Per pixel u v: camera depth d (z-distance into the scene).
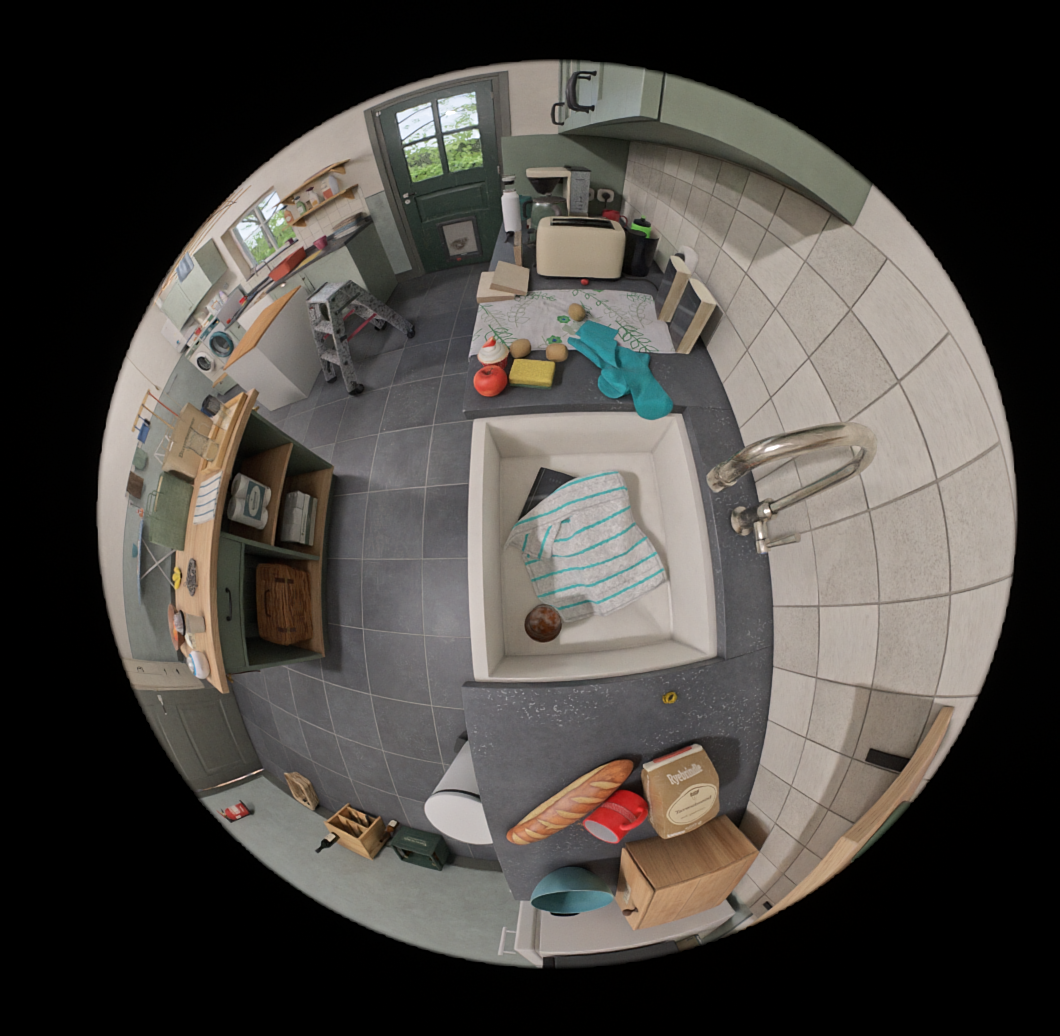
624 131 0.163
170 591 1.015
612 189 0.742
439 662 1.247
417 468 1.507
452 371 1.686
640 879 0.181
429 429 1.571
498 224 1.671
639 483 0.760
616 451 0.771
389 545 1.395
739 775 0.354
